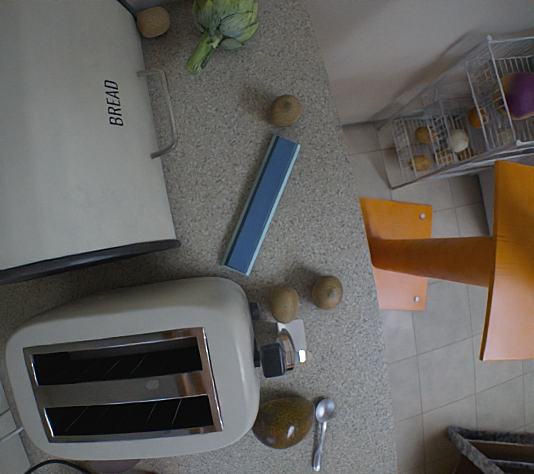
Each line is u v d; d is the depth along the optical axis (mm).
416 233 1414
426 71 937
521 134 1081
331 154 499
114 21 402
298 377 505
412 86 1055
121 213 379
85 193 351
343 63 829
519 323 513
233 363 310
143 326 307
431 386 1445
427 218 1414
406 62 861
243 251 482
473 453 1229
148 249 399
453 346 1444
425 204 1426
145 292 371
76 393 306
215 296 336
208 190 495
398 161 1418
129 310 308
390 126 1414
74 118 348
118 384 307
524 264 511
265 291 501
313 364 505
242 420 312
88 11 367
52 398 305
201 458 504
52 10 336
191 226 496
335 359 506
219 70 492
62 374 338
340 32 672
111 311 309
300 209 499
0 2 312
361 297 505
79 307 332
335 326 505
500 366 1455
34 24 325
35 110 325
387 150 1416
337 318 504
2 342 491
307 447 508
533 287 513
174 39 489
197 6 417
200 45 427
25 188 320
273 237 499
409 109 1316
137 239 392
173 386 308
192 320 308
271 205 483
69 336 306
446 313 1439
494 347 513
